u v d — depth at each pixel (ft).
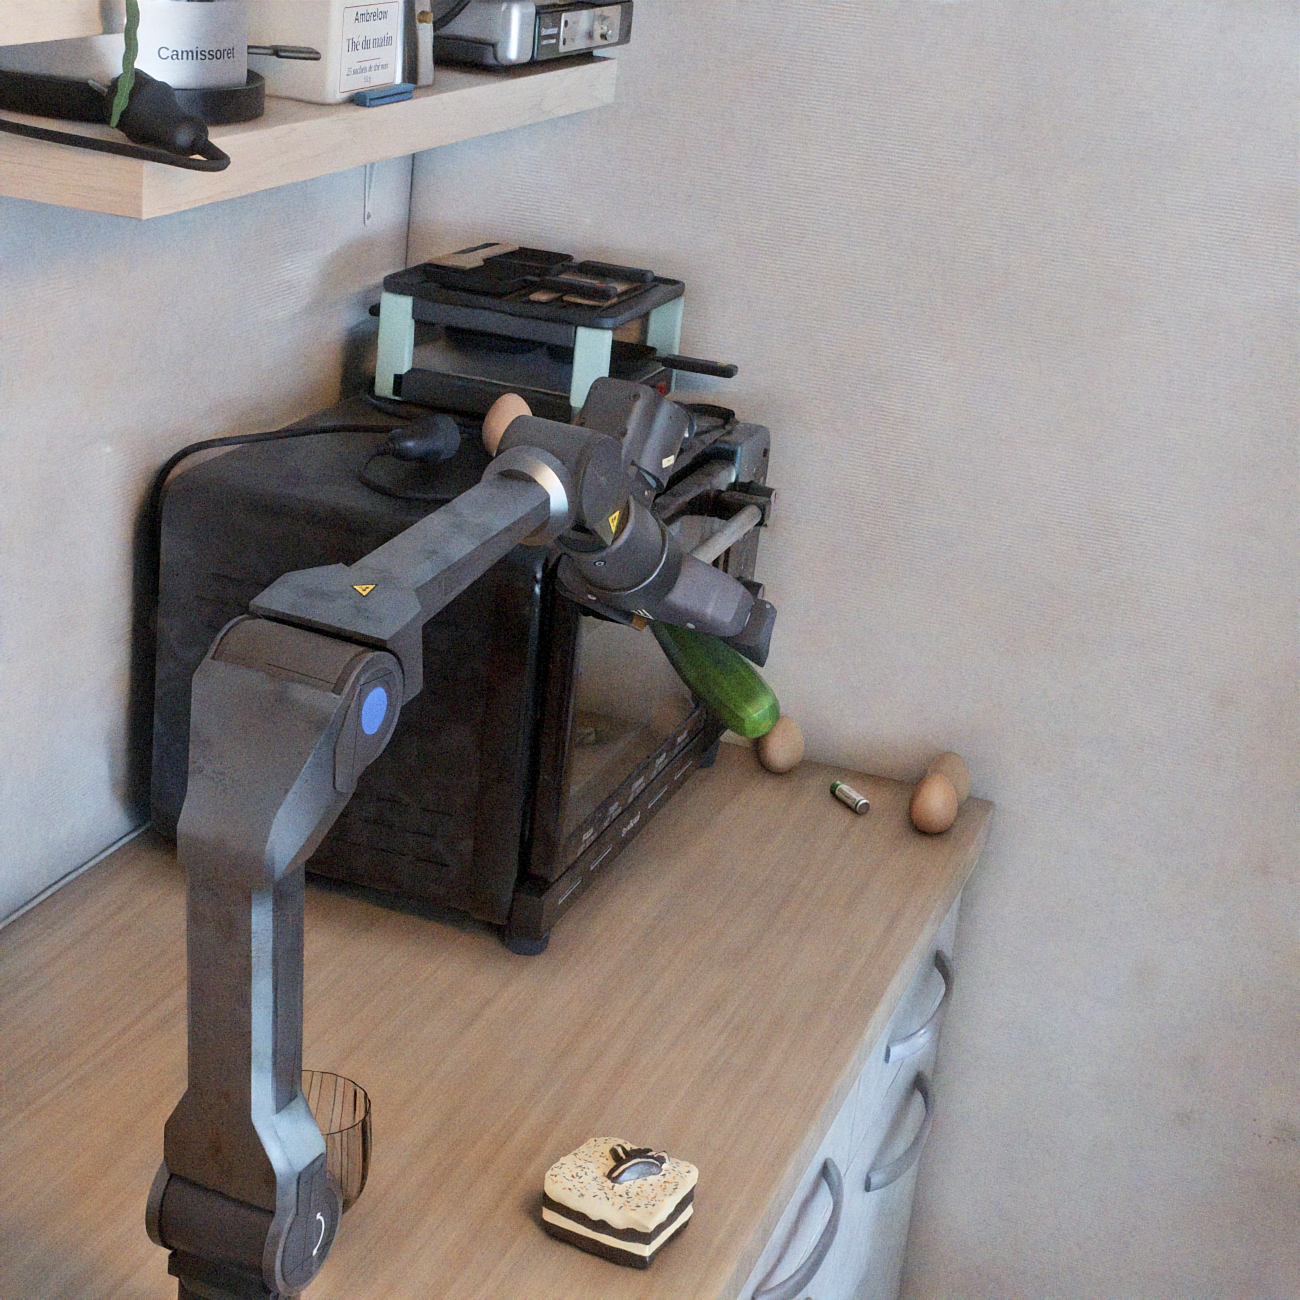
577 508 4.544
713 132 7.152
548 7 6.296
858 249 7.109
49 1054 5.491
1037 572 7.212
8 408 5.620
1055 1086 7.673
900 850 7.039
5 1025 5.593
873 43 6.925
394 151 5.557
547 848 6.028
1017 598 7.255
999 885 7.540
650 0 7.101
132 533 6.293
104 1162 5.104
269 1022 3.935
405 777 6.054
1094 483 7.079
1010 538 7.209
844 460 7.309
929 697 7.437
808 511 7.393
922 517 7.280
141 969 5.907
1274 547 6.962
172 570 6.103
